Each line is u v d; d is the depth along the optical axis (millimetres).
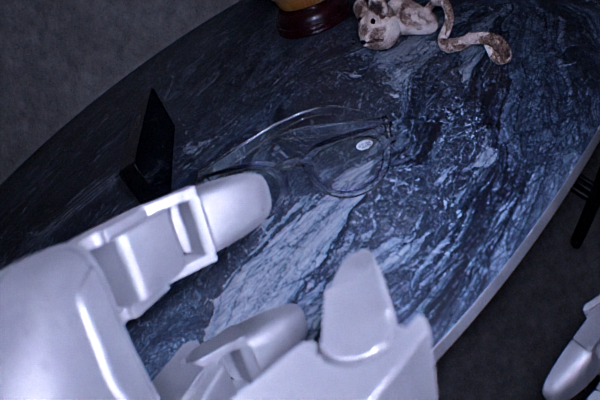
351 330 62
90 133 547
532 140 216
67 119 730
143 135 300
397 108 290
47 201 436
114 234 87
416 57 336
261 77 422
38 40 610
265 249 236
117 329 64
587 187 695
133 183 269
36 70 636
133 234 88
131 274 86
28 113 665
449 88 285
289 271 218
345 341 59
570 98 228
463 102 267
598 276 737
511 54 269
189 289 235
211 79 480
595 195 684
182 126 410
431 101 281
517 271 853
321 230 231
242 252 241
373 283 76
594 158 967
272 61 445
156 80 585
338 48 406
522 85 257
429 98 285
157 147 327
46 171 524
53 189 455
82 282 57
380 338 56
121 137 469
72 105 723
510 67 277
